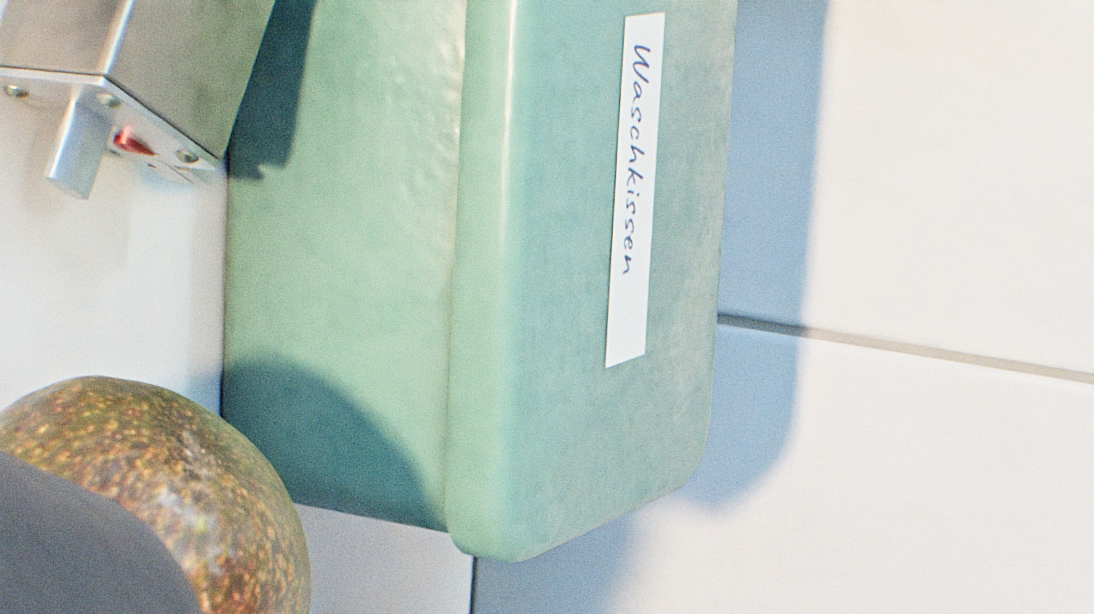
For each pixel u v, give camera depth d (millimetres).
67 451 454
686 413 618
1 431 460
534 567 765
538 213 536
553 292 549
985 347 697
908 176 696
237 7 506
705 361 622
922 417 708
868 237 704
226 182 564
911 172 695
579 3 535
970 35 681
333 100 544
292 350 563
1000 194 686
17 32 482
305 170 551
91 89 477
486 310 537
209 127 506
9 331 508
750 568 737
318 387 563
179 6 489
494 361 539
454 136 534
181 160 506
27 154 502
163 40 486
